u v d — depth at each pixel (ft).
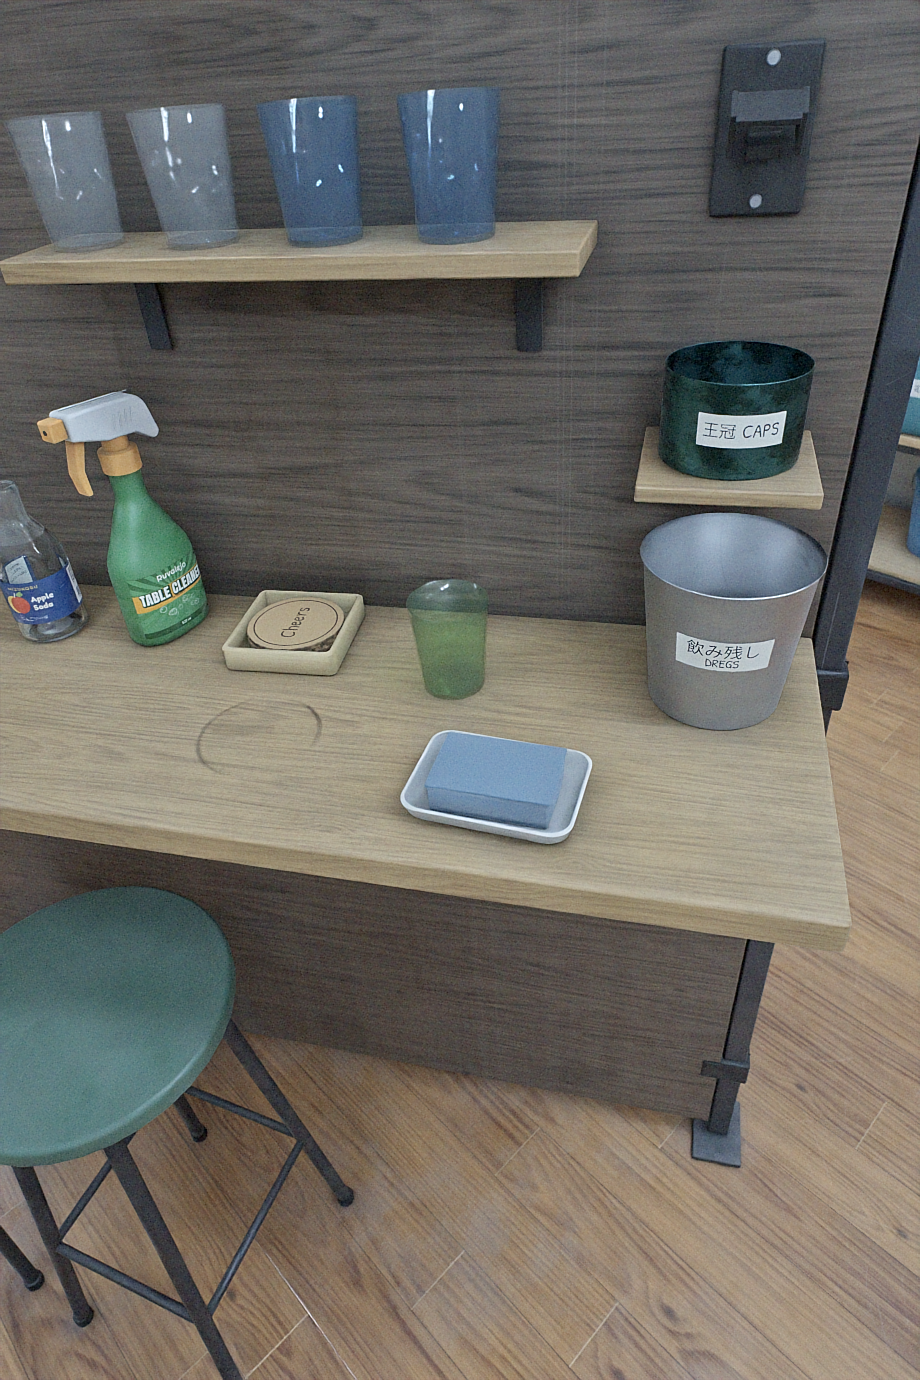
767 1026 4.824
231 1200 4.267
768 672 2.117
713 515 2.284
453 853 1.955
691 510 2.401
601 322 2.163
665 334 2.145
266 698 2.464
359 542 2.713
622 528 2.480
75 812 2.138
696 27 1.781
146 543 2.553
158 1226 2.931
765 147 1.801
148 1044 2.715
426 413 2.410
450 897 3.661
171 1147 4.492
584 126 1.927
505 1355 3.700
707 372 2.150
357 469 2.563
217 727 2.372
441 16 1.869
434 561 2.691
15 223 2.358
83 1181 4.383
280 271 1.929
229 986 2.874
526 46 1.866
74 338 2.522
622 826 1.989
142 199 2.242
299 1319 3.851
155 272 1.995
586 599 2.647
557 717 2.316
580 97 1.897
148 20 2.000
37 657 2.708
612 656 2.523
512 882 1.899
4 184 2.302
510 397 2.329
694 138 1.894
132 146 2.171
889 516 8.597
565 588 2.641
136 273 2.007
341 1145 4.447
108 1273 3.408
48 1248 3.481
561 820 2.001
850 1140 4.313
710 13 1.763
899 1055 4.645
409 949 3.954
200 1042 2.709
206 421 2.584
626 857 1.914
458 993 4.074
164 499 2.786
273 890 3.925
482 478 2.488
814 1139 4.328
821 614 2.516
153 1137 4.540
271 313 2.343
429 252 1.838
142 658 2.667
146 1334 3.841
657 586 2.076
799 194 1.892
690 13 1.770
